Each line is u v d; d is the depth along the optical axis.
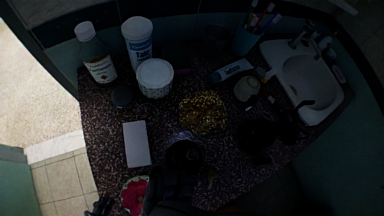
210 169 0.307
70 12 0.212
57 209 0.731
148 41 0.279
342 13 0.477
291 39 0.565
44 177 0.795
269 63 0.464
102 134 0.301
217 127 0.333
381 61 0.375
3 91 0.931
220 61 0.436
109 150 0.291
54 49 0.260
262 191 1.056
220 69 0.384
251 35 0.369
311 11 0.484
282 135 0.365
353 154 0.615
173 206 0.076
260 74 0.360
